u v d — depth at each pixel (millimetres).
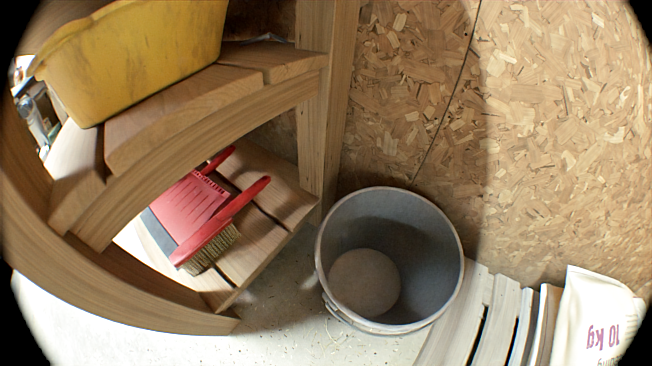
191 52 146
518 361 168
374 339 367
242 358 297
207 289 288
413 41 245
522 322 246
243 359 296
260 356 311
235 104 174
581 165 150
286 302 424
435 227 363
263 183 399
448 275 289
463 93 249
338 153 428
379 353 339
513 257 339
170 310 155
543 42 119
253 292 430
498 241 350
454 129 293
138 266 143
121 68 84
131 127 94
